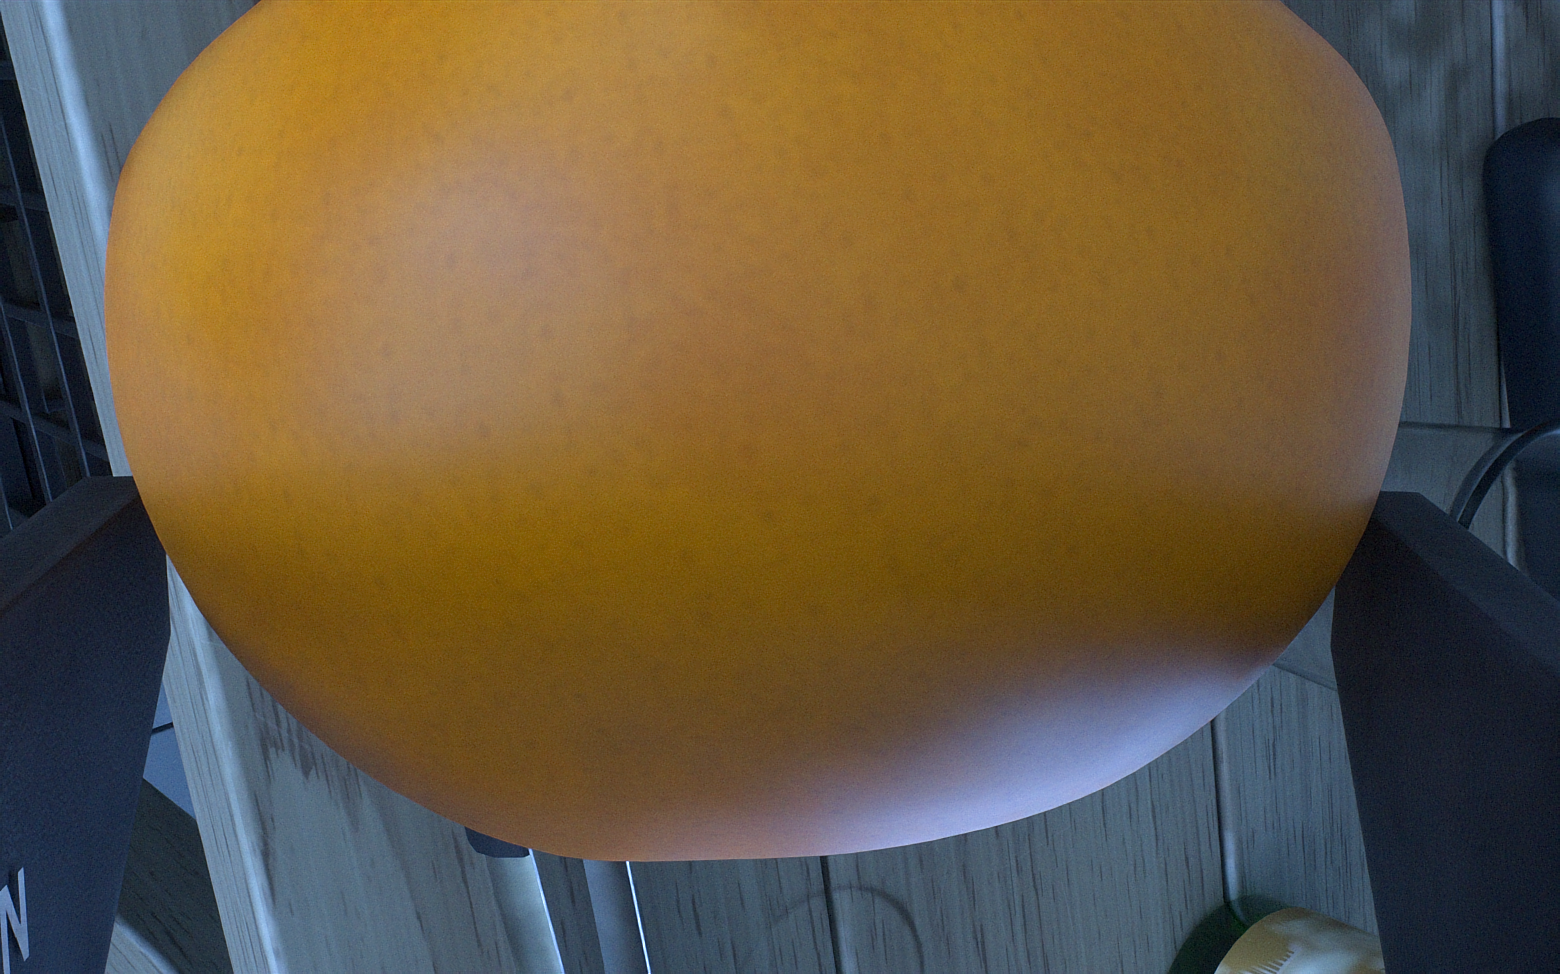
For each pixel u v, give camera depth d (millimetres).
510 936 381
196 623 349
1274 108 91
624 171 80
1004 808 103
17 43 334
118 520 112
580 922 408
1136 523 87
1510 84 549
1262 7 92
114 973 612
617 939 402
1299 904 553
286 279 85
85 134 324
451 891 388
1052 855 490
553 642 87
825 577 83
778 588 83
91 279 338
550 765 95
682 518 82
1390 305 100
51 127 332
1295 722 539
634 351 80
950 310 81
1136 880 510
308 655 95
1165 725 101
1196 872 524
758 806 99
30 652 99
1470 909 98
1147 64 86
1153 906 516
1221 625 95
